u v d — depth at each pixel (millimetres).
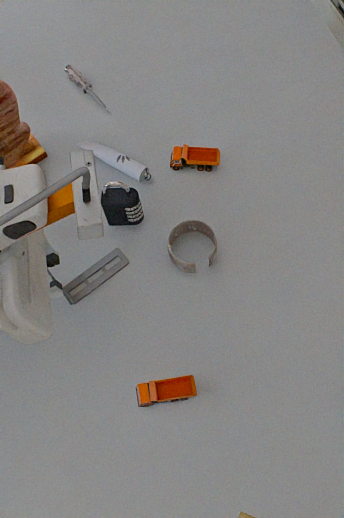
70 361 675
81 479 607
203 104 850
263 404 637
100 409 645
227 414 635
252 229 744
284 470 599
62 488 602
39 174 499
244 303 697
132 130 834
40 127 851
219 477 601
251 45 909
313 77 867
